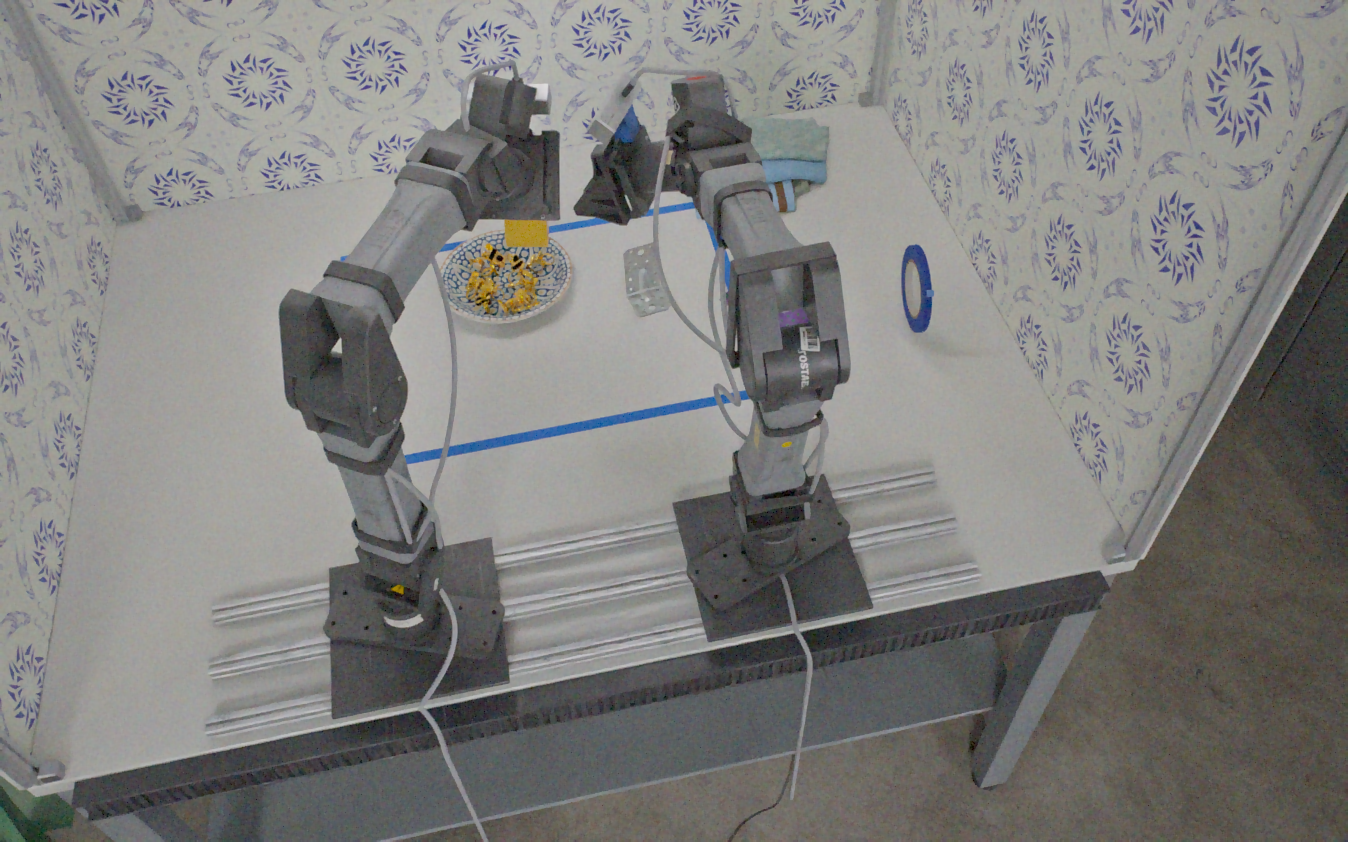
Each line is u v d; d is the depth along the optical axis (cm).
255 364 159.6
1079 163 131.2
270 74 168.3
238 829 168.7
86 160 170.7
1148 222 119.2
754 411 113.5
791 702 178.4
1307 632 208.8
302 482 146.0
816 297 98.5
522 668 125.8
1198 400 112.6
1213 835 186.0
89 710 126.6
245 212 181.0
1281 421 224.8
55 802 151.4
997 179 153.9
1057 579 133.2
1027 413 149.0
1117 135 122.1
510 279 168.1
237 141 175.7
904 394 151.9
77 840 192.3
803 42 183.0
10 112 148.3
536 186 124.6
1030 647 157.2
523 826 191.0
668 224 175.6
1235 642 208.0
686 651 128.6
